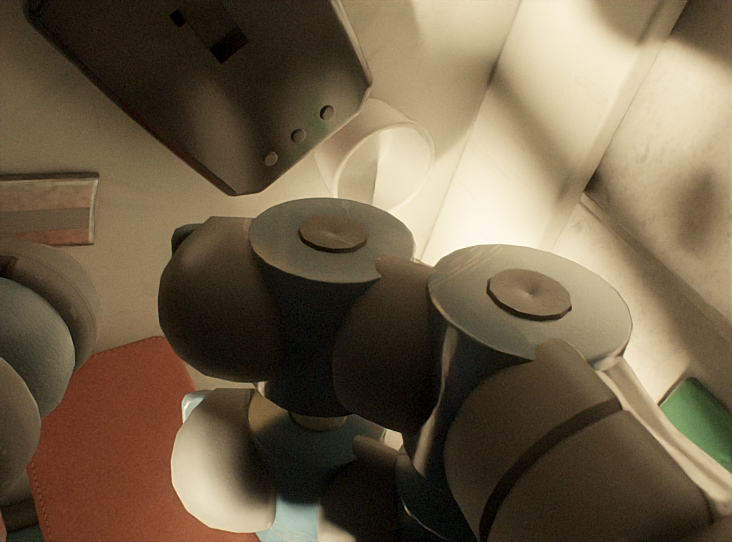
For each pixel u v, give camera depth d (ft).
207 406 0.336
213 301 0.259
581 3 0.928
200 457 0.318
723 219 0.874
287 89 0.795
